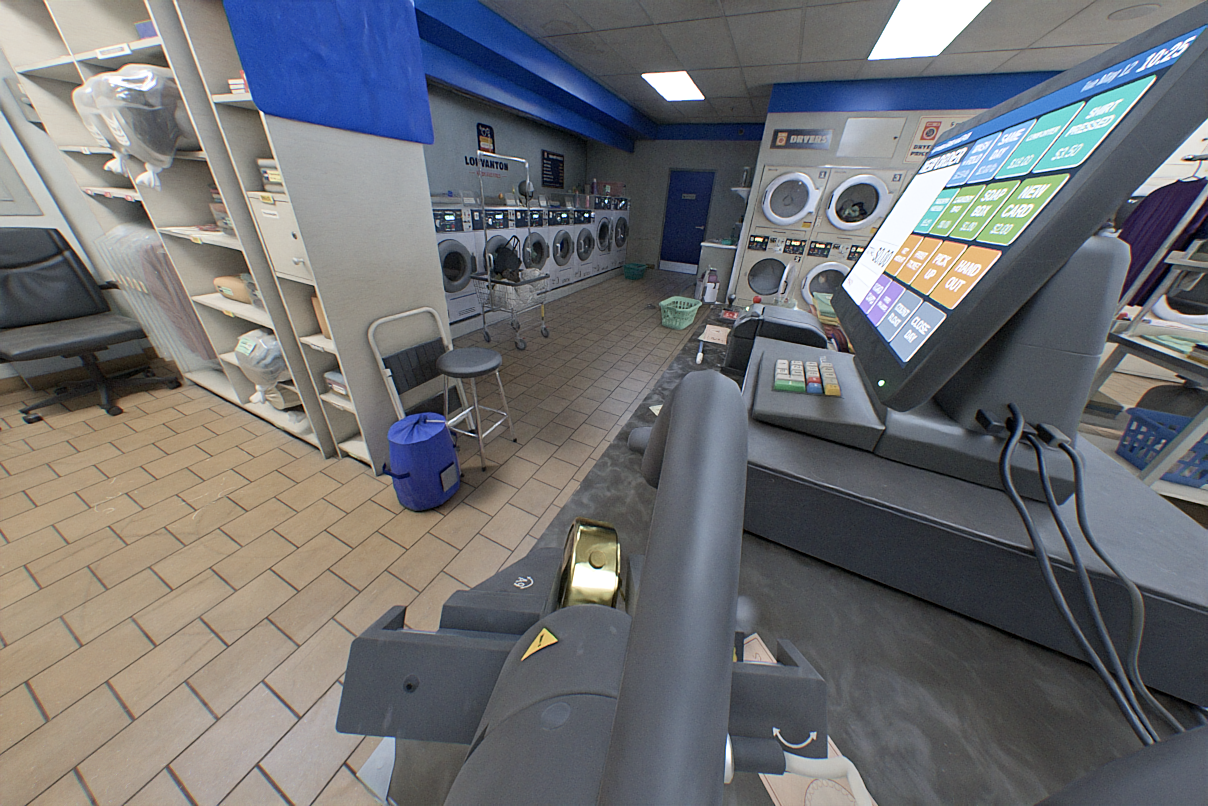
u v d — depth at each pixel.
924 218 0.406
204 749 0.947
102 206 2.017
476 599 0.125
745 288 5.373
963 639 0.335
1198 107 0.178
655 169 7.351
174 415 2.205
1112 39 2.792
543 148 6.486
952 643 0.332
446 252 3.243
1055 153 0.241
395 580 1.383
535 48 3.615
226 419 2.204
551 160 6.752
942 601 0.352
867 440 0.398
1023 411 0.347
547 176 6.760
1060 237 0.215
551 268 4.964
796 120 4.368
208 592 1.298
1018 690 0.301
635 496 0.470
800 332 0.738
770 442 0.414
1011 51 3.100
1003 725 0.279
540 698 0.075
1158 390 2.434
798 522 0.387
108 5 1.464
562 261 5.081
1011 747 0.268
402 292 1.737
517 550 1.533
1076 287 0.310
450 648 0.108
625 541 0.407
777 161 4.606
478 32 2.990
